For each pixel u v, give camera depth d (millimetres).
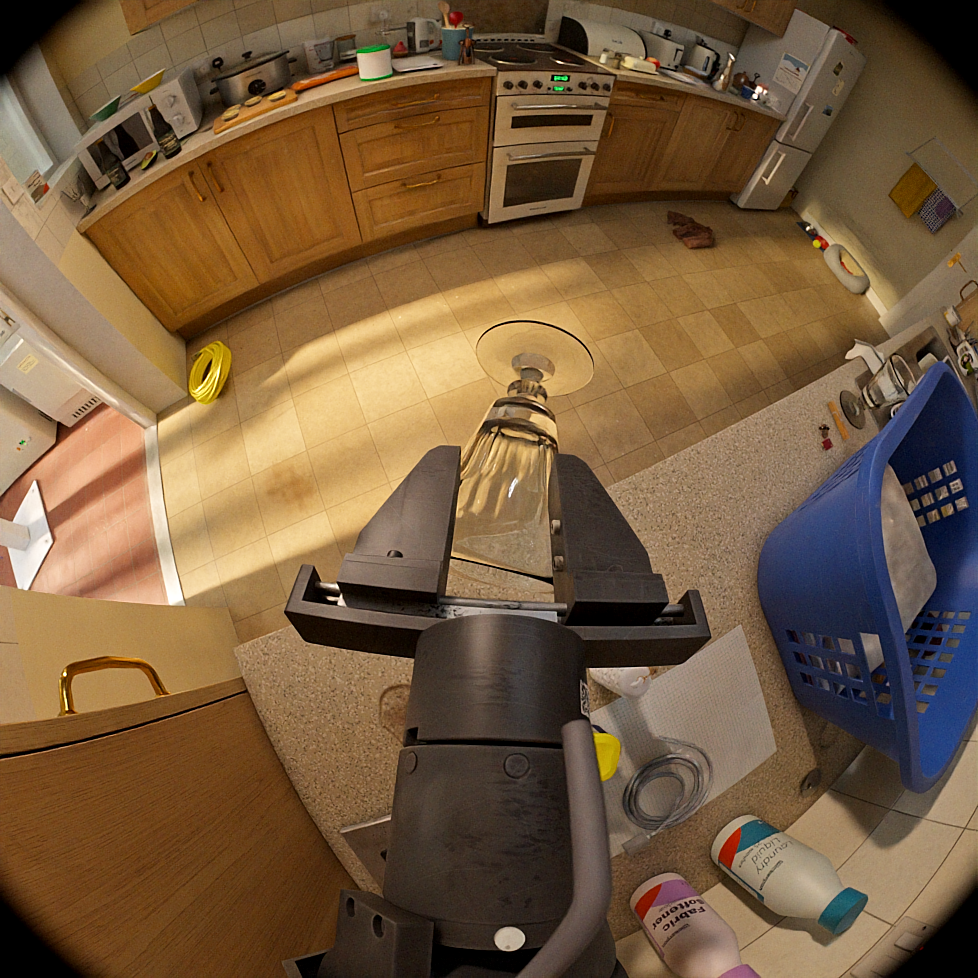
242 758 294
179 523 1303
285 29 691
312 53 809
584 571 133
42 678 358
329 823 332
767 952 135
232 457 1389
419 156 1221
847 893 115
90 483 1318
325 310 1596
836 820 270
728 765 364
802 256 2009
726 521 454
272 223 1210
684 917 219
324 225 1347
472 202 1552
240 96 774
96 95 431
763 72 1078
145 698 632
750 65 1109
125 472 1345
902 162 985
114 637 624
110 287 907
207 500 1336
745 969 107
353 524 1343
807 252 2040
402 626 121
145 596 1209
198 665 910
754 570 437
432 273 1673
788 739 371
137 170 720
